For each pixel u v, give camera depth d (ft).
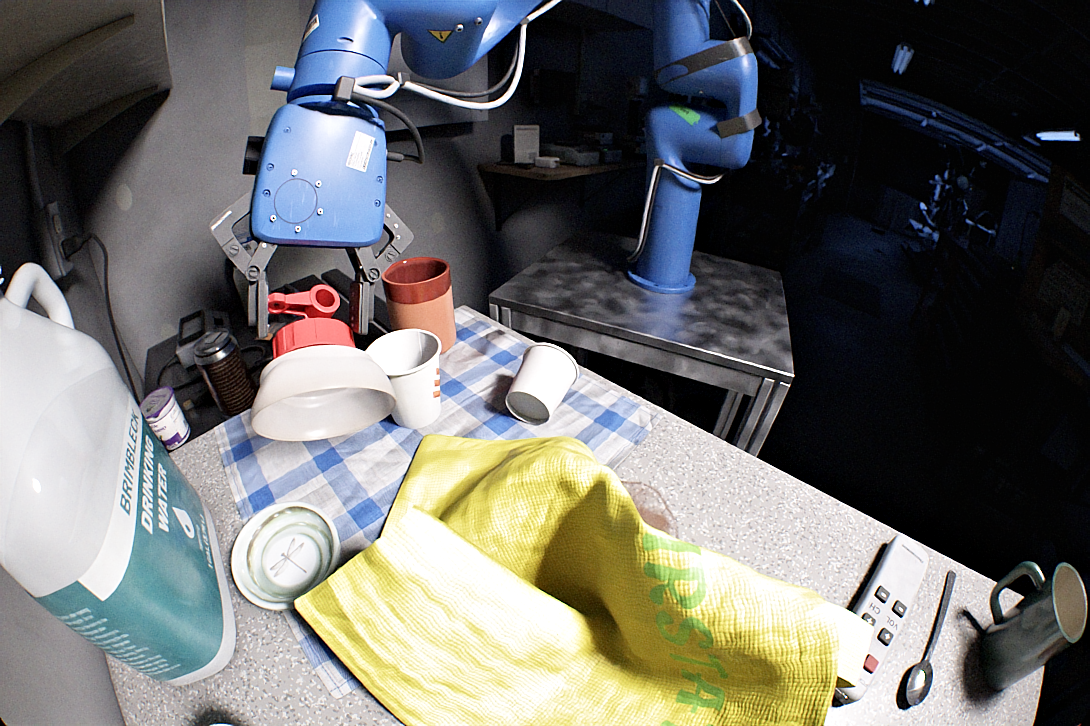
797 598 0.466
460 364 1.538
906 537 0.738
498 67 3.438
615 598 0.637
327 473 1.063
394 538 0.584
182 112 1.653
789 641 0.427
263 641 0.609
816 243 12.848
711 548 0.889
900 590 0.615
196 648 0.444
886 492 3.974
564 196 4.996
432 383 1.183
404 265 1.553
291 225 0.749
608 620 0.735
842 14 7.057
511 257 4.736
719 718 0.455
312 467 1.074
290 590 0.711
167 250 1.968
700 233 6.641
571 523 0.784
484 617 0.590
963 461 3.067
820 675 0.383
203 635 0.475
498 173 4.047
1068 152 4.011
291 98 0.727
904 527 3.451
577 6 2.895
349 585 0.577
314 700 0.524
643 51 4.913
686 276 2.209
